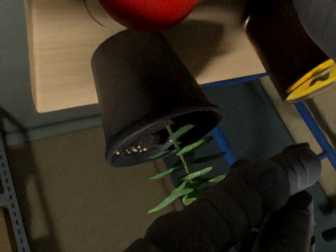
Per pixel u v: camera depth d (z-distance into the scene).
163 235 0.080
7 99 1.472
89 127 1.974
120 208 1.814
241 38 0.319
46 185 1.721
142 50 0.219
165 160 1.863
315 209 0.993
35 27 0.194
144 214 1.850
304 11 0.120
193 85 0.217
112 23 0.218
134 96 0.203
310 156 0.104
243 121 1.198
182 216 0.084
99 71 0.230
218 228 0.084
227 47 0.325
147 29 0.143
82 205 1.742
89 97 0.301
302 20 0.129
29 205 1.642
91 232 1.694
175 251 0.077
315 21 0.116
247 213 0.088
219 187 0.094
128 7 0.129
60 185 1.748
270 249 0.090
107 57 0.225
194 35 0.277
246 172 0.094
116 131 0.205
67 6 0.188
